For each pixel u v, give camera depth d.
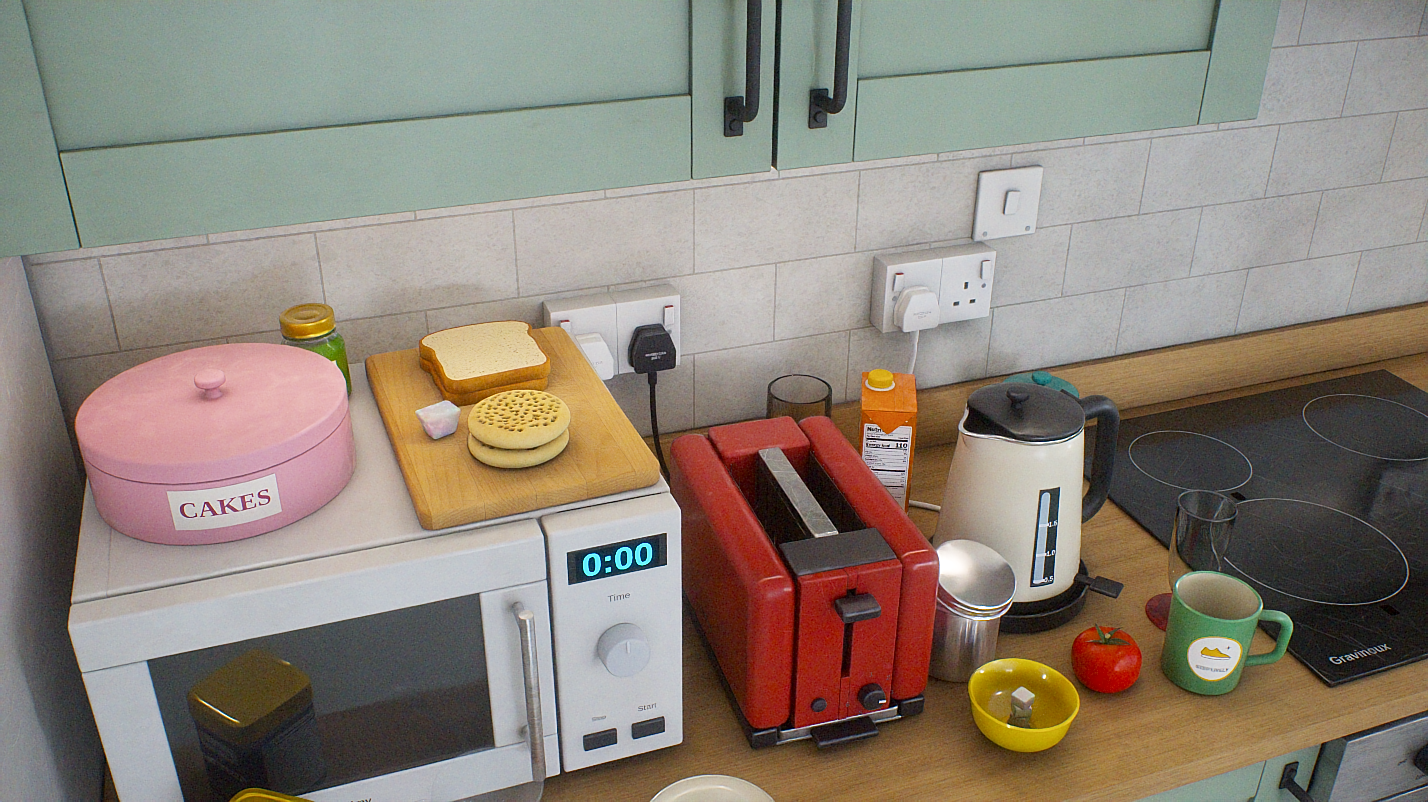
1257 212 1.682
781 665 1.111
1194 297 1.711
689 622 1.328
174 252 1.224
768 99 1.020
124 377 1.062
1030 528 1.275
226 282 1.254
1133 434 1.670
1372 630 1.311
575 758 1.112
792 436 1.291
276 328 1.293
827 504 1.259
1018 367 1.659
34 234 0.875
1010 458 1.251
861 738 1.157
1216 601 1.260
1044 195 1.549
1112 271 1.641
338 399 1.031
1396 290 1.844
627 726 1.116
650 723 1.118
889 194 1.473
